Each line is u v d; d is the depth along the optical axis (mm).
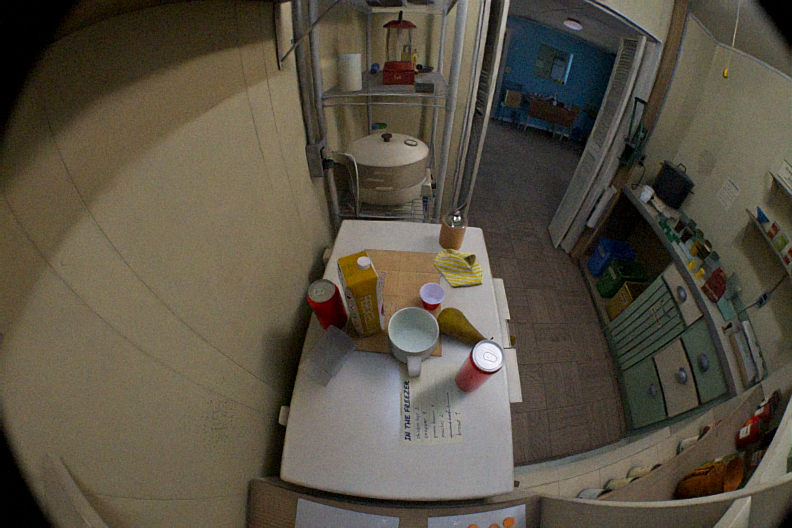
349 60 511
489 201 2518
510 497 390
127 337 153
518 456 1103
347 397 456
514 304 1736
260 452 417
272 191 487
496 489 351
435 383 485
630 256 1726
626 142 1149
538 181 2952
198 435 247
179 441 203
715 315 650
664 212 1080
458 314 520
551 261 2035
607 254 1667
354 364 500
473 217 2321
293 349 652
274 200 502
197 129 228
